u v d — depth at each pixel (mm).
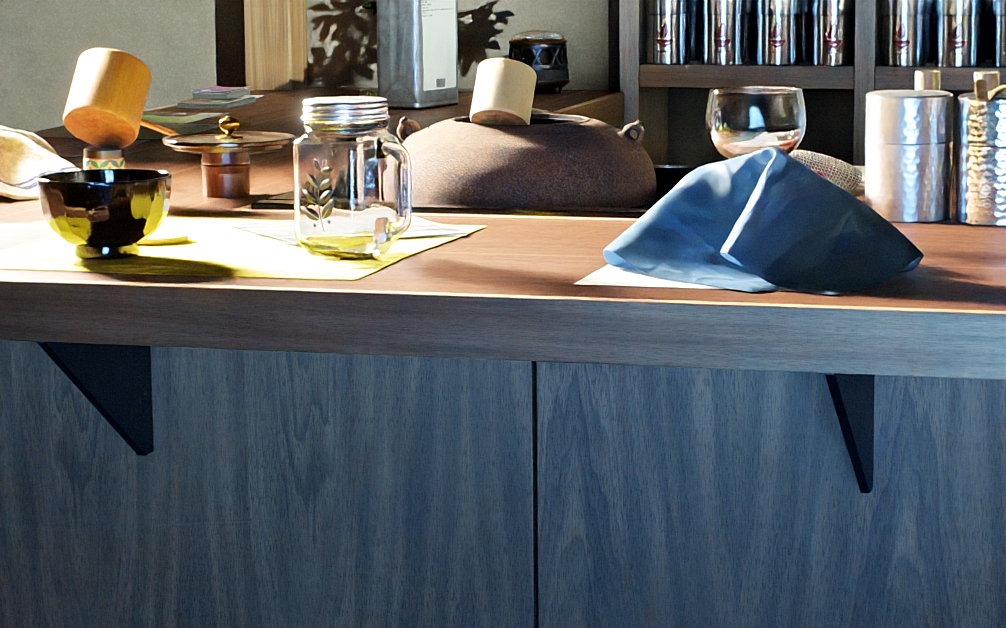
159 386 2314
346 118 2145
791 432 2165
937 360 1875
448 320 1970
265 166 2928
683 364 1926
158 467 2326
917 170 2371
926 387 2129
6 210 2534
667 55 3962
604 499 2218
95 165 2564
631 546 2218
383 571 2283
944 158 2381
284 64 4085
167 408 2315
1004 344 1860
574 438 2217
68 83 4274
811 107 4117
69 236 2158
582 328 1943
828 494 2165
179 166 2937
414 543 2272
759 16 3927
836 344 1893
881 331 1883
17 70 4295
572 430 2217
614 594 2229
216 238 2303
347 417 2270
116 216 2138
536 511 2247
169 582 2341
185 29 4204
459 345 1971
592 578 2232
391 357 2250
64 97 4279
